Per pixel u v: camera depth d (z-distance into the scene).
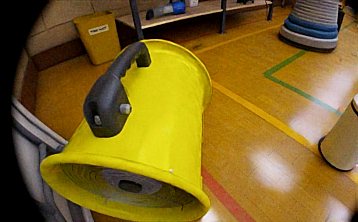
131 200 0.418
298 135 0.734
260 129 0.769
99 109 0.227
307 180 0.578
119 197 0.410
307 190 0.551
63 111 0.891
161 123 0.307
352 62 1.309
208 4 1.822
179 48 0.497
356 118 0.476
